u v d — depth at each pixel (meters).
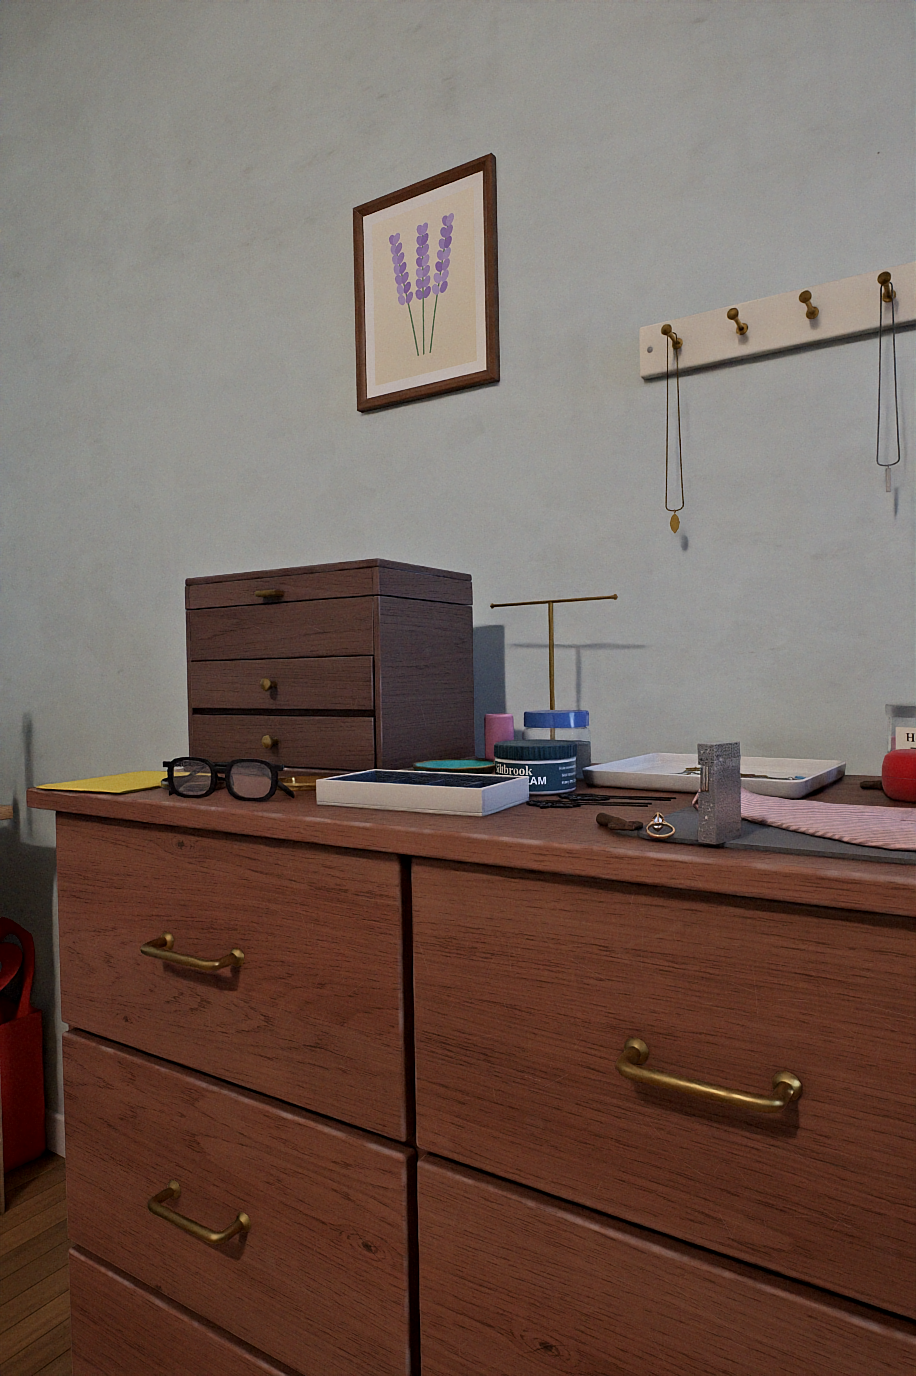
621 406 1.069
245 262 1.417
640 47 1.043
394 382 1.250
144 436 1.568
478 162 1.154
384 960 0.688
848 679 0.936
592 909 0.588
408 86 1.231
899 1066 0.487
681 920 0.554
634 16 1.046
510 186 1.146
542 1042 0.612
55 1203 1.601
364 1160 0.705
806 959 0.513
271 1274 0.768
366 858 0.695
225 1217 0.799
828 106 0.931
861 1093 0.498
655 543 1.050
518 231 1.141
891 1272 0.492
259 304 1.402
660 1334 0.569
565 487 1.114
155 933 0.842
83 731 1.693
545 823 0.659
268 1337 0.772
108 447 1.627
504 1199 0.632
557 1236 0.609
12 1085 1.713
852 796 0.768
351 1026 0.708
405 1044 0.684
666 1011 0.561
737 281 0.989
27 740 1.800
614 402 1.074
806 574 0.957
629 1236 0.582
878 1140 0.494
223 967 0.761
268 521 1.404
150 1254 0.861
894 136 0.898
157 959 0.842
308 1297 0.744
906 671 0.906
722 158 0.994
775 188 0.963
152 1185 0.856
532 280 1.132
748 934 0.531
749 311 0.967
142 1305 0.870
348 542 1.314
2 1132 1.692
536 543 1.139
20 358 1.778
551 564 1.128
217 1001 0.796
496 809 0.716
